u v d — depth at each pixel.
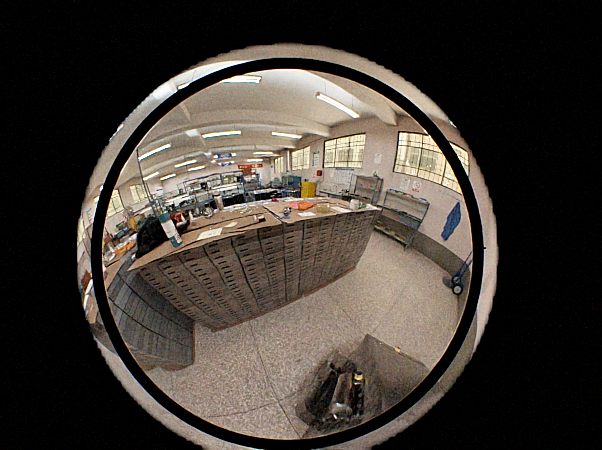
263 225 0.571
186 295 0.573
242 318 1.018
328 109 1.685
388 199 2.351
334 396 0.222
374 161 2.228
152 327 0.422
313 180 4.843
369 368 0.295
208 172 6.894
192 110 1.009
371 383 0.208
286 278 0.948
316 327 0.985
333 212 0.787
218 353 0.751
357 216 0.927
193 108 0.958
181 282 0.514
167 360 0.405
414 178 1.524
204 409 0.316
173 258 0.429
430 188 1.273
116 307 0.199
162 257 0.369
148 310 0.449
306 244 0.820
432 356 0.413
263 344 0.863
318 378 0.494
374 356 0.339
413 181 1.577
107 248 1.322
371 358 0.340
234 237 0.542
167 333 0.535
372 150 2.108
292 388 0.568
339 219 0.833
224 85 0.643
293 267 0.908
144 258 0.359
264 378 0.628
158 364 0.447
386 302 1.104
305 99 1.380
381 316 0.978
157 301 0.572
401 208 2.110
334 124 2.471
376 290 1.268
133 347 0.203
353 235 1.073
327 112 1.838
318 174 4.206
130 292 0.342
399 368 0.253
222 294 0.716
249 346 0.840
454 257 1.087
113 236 1.491
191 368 0.580
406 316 0.898
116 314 0.183
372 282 1.383
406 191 1.834
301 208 0.779
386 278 1.413
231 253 0.584
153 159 2.158
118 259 0.356
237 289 0.758
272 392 0.540
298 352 0.806
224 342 0.843
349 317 1.033
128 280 0.348
